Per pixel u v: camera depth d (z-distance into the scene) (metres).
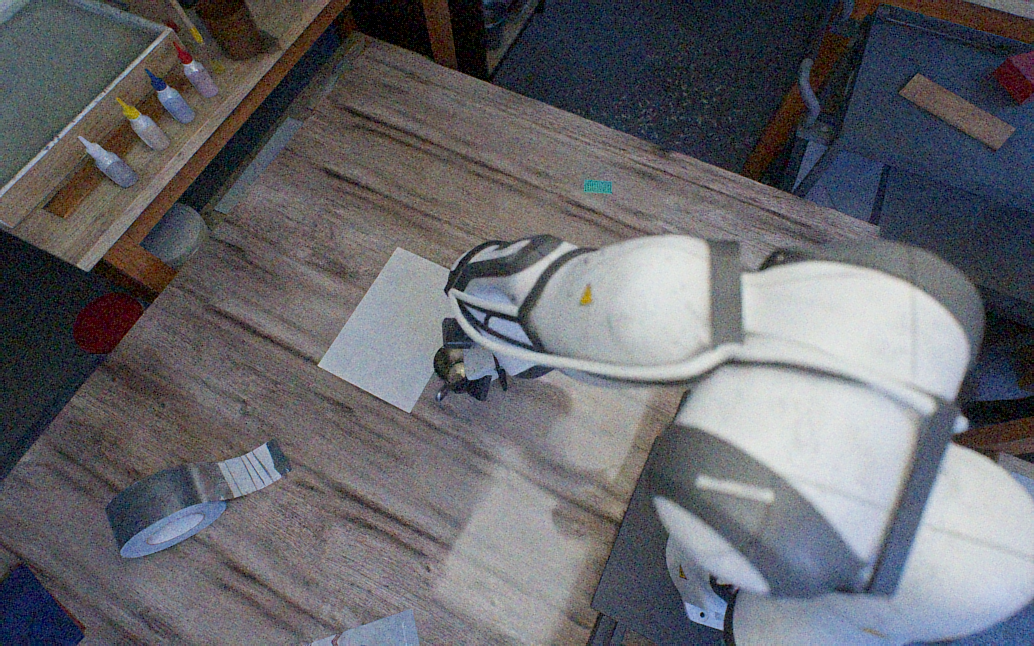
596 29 2.391
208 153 1.171
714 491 0.236
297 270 1.071
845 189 1.443
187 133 1.072
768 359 0.253
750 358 0.260
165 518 0.759
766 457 0.236
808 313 0.269
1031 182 1.052
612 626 0.789
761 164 1.936
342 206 1.131
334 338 1.011
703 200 1.128
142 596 0.841
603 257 0.344
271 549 0.866
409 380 0.977
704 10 2.433
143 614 0.831
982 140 1.089
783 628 0.429
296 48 1.284
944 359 0.252
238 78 1.131
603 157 1.176
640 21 2.409
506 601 0.833
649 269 0.299
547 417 0.947
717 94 2.230
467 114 1.229
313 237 1.101
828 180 1.456
